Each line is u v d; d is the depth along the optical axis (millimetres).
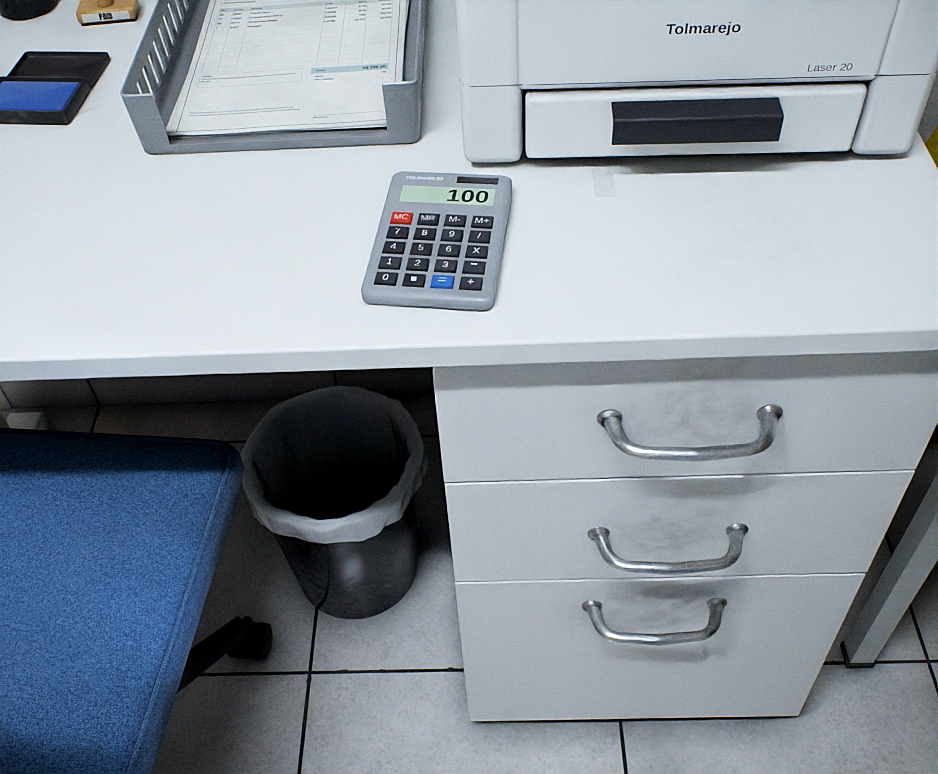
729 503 916
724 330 729
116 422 1689
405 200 821
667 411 820
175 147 906
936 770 1235
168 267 810
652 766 1258
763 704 1233
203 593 957
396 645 1388
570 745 1282
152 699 873
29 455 1042
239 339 751
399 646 1387
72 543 978
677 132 796
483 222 795
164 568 952
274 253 814
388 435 1353
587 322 742
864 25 754
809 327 726
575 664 1157
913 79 786
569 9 754
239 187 876
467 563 996
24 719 850
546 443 852
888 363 775
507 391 803
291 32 1029
